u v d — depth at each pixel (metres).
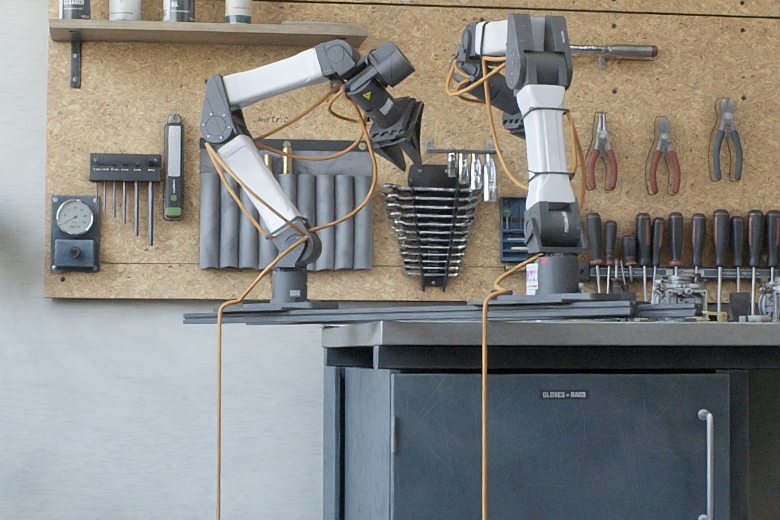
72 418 3.668
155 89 3.698
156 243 3.679
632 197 3.835
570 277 2.689
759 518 3.871
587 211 3.818
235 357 3.725
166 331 3.707
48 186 3.654
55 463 3.658
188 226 3.691
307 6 3.755
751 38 3.896
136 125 3.688
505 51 2.903
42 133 3.694
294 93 3.740
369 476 3.160
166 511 3.685
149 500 3.681
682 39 3.873
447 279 3.764
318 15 3.758
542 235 2.704
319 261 3.700
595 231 3.776
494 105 3.072
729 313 3.868
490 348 2.968
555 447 2.952
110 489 3.671
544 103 2.763
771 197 3.881
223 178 3.187
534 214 2.726
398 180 3.762
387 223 3.753
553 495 2.947
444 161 3.779
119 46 3.692
